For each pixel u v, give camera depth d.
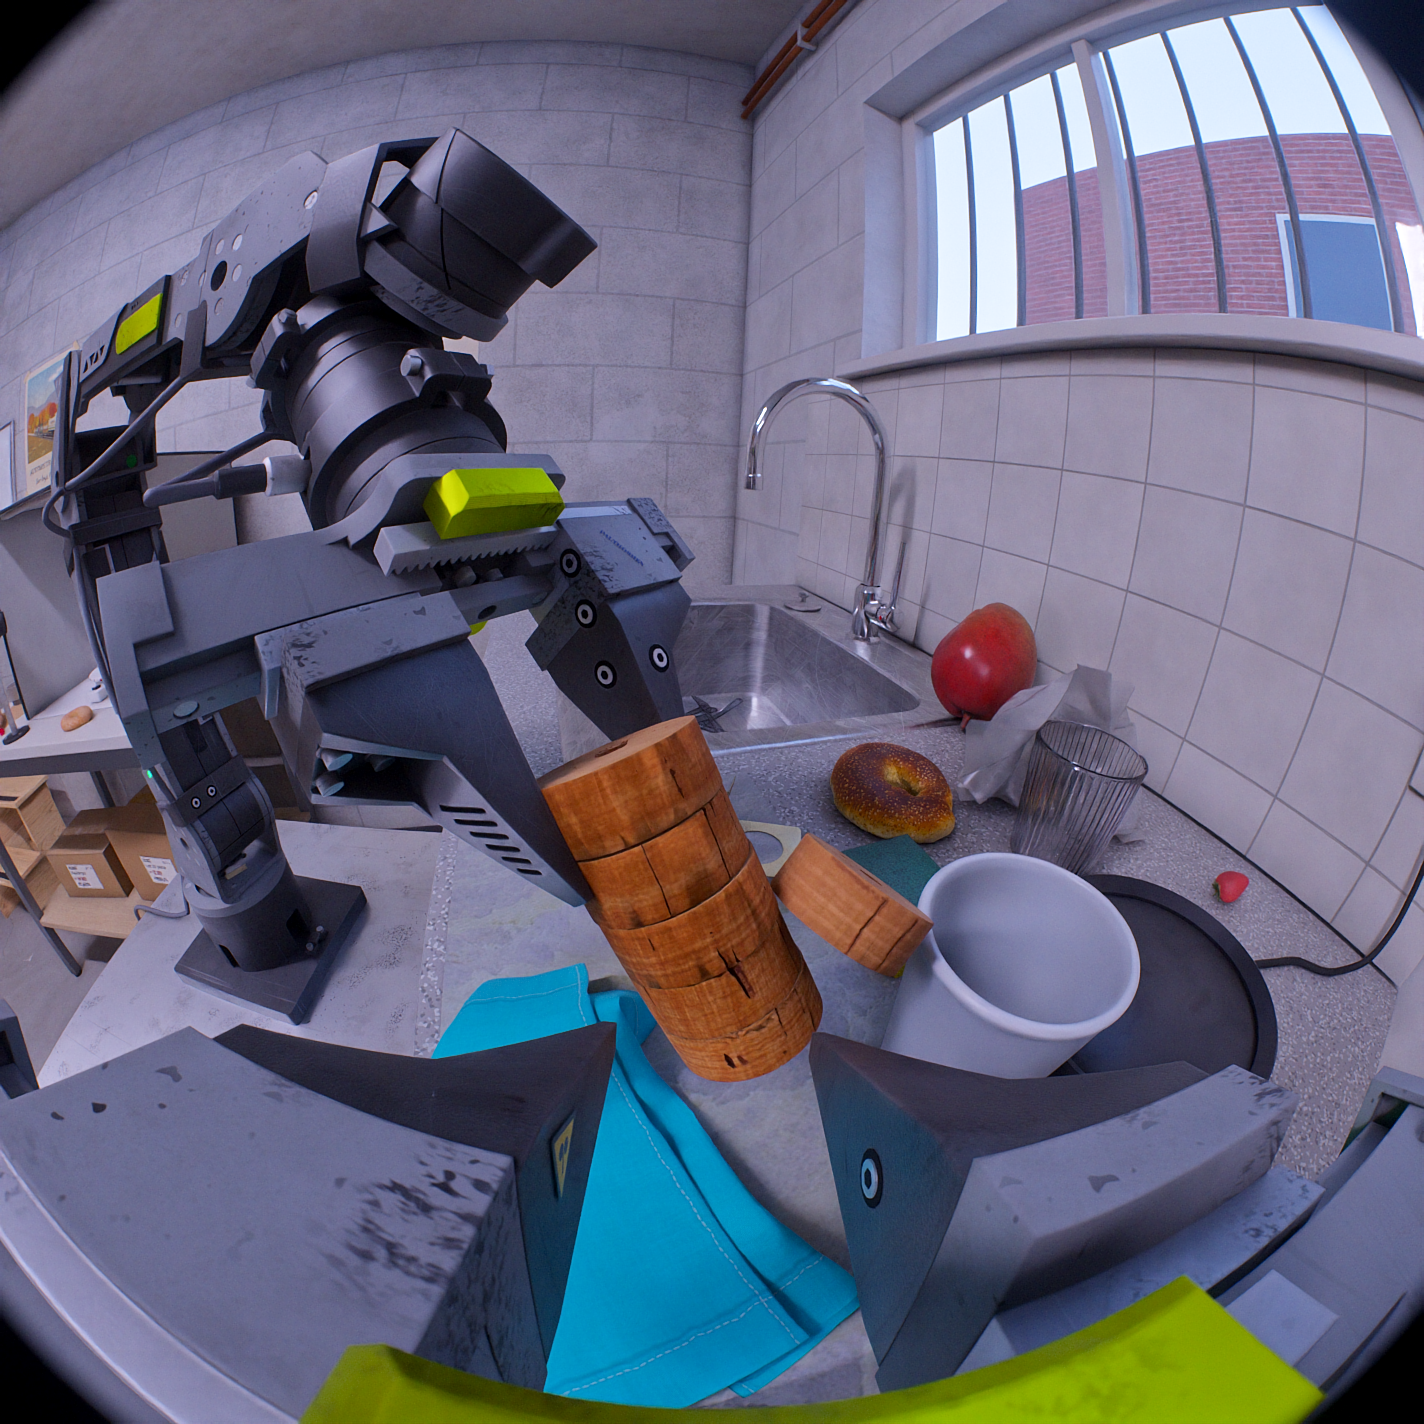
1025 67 0.291
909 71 0.411
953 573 0.654
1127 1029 0.172
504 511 0.114
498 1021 0.178
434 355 0.106
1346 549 0.184
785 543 1.155
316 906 0.348
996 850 0.329
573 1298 0.090
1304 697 0.238
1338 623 0.201
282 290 0.108
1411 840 0.134
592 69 0.720
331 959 0.317
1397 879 0.141
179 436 0.827
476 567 0.128
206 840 0.229
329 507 0.113
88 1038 0.158
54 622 0.627
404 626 0.091
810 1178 0.144
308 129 0.551
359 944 0.340
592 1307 0.088
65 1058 0.129
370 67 0.502
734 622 0.938
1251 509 0.262
